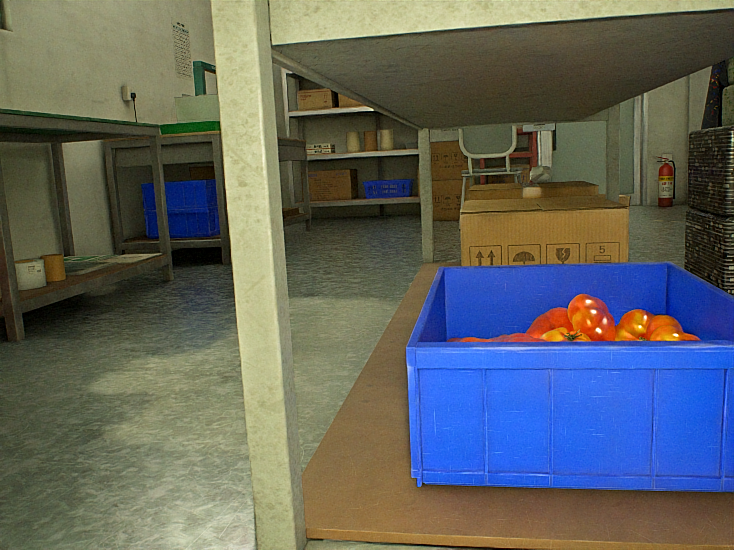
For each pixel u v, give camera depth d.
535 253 1.372
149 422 1.426
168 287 3.155
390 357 1.262
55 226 3.395
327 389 1.583
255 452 0.624
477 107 1.524
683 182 6.377
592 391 0.697
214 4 0.556
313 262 3.736
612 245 1.341
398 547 0.653
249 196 0.581
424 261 2.431
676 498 0.689
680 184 6.385
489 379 0.714
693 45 0.755
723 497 0.685
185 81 4.938
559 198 1.662
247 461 1.209
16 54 3.114
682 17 0.593
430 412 0.733
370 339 2.018
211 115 4.059
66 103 3.500
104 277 2.752
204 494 1.091
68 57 3.520
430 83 1.015
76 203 3.578
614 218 1.331
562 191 1.825
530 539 0.634
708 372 0.672
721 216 1.409
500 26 0.602
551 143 6.627
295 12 0.585
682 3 0.528
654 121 6.327
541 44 0.709
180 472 1.177
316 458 0.838
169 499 1.079
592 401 0.698
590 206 1.353
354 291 2.806
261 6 0.568
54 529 0.999
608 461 0.707
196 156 3.761
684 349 0.653
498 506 0.697
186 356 1.935
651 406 0.688
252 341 0.604
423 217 2.404
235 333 2.182
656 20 0.602
